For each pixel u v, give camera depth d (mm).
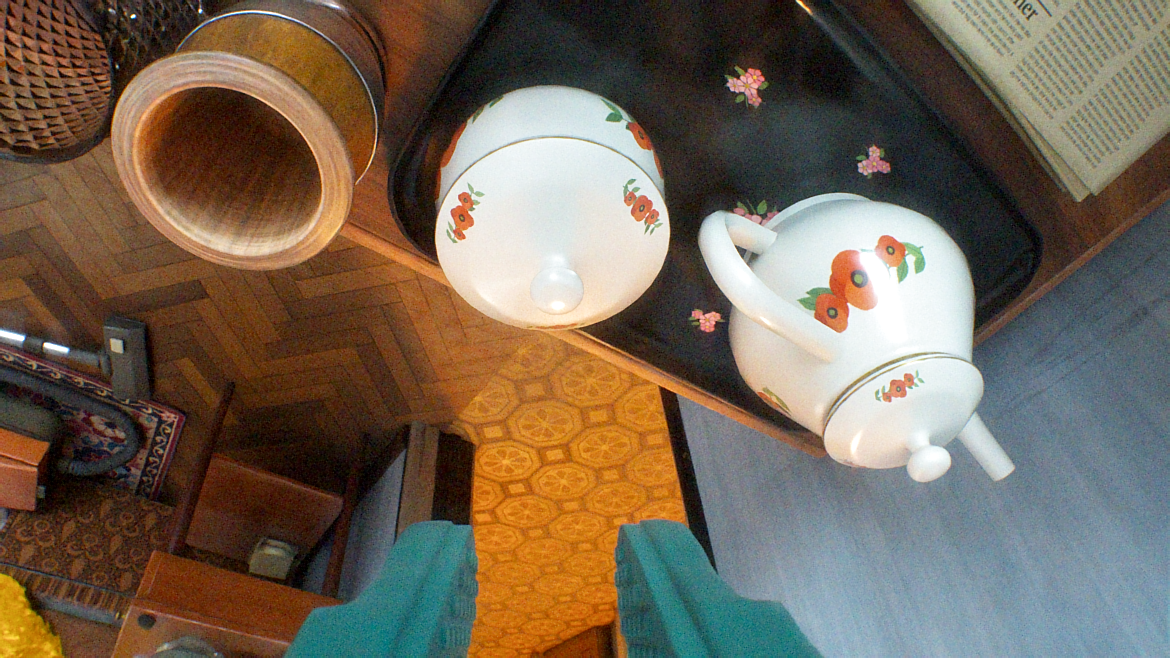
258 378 1447
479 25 242
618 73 274
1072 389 382
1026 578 359
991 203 334
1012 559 371
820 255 273
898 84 278
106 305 1259
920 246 265
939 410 250
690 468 675
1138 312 363
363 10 248
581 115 228
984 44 253
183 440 1589
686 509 665
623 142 232
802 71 278
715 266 243
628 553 88
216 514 1485
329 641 55
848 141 304
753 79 279
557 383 1532
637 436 1702
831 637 455
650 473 1831
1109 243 367
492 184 216
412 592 68
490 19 245
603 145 217
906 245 265
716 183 316
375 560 1405
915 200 331
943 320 256
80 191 1070
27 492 1357
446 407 1563
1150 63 261
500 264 232
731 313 317
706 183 316
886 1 259
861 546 470
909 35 270
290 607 1191
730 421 655
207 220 209
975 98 293
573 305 222
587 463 1771
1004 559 376
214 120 227
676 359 396
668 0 253
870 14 263
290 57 186
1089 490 349
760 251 302
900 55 277
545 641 2720
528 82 273
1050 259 372
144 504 1669
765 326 243
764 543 551
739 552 570
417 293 1311
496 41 259
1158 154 321
